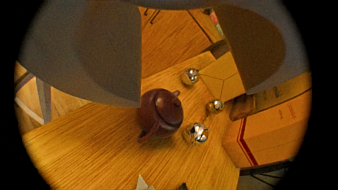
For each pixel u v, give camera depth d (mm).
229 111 522
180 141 284
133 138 221
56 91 893
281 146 277
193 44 900
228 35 71
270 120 322
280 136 274
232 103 583
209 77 478
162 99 204
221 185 299
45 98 372
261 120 351
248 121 394
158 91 221
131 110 244
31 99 760
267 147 300
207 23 872
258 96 533
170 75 376
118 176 178
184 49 949
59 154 147
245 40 54
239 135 357
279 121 292
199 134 260
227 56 417
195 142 264
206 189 265
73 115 179
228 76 438
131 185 183
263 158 313
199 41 870
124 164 192
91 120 192
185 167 260
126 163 195
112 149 192
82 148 167
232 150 362
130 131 224
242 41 57
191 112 358
